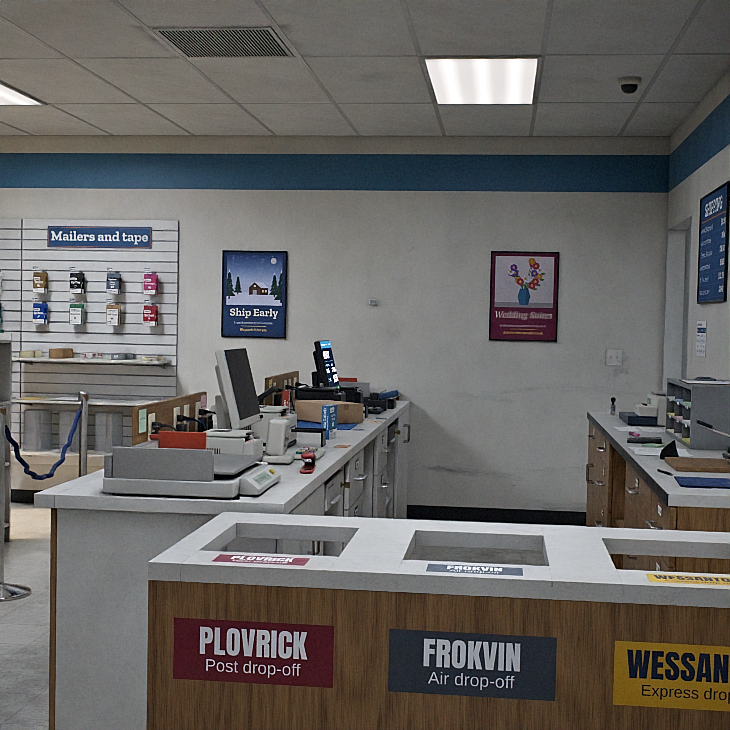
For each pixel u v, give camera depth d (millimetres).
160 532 3141
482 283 8135
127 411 8462
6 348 7058
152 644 2407
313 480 3558
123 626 3164
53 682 3196
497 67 5879
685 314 7976
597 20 4980
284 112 7338
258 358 8349
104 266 8441
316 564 2410
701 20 4945
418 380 8215
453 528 2868
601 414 6710
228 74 6234
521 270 8088
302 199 8266
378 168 8191
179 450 3124
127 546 3154
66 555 3176
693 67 5837
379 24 5122
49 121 7863
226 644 2387
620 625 2289
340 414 5436
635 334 8022
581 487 8106
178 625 2398
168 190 8381
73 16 5094
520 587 2310
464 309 8157
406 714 2348
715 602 2265
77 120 7799
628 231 8001
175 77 6340
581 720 2306
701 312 6506
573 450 8103
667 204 7962
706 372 6299
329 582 2357
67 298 8484
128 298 8428
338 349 8276
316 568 2371
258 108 7218
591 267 8040
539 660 2311
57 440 8535
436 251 8165
